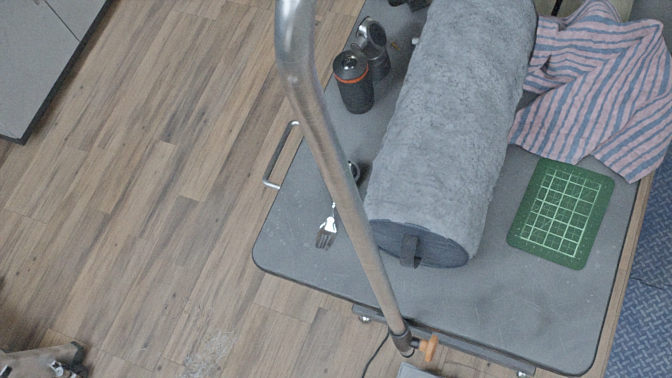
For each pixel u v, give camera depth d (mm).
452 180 993
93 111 2364
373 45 1229
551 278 1095
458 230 980
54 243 2170
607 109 1179
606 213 1124
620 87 1170
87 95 2399
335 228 1190
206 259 2055
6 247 2195
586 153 1158
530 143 1190
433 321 1099
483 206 1031
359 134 1266
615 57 1138
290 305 1950
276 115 2227
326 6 2380
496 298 1097
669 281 1788
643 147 1155
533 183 1165
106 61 2449
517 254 1121
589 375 1736
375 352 1846
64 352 1886
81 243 2153
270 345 1911
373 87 1304
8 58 2111
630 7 1279
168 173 2206
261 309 1960
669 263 1807
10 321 2082
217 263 2044
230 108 2270
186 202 2149
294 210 1224
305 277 1167
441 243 1003
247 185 2137
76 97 2403
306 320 1923
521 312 1081
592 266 1092
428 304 1112
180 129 2270
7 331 2069
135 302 2037
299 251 1189
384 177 1031
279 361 1888
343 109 1295
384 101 1287
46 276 2125
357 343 1871
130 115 2330
